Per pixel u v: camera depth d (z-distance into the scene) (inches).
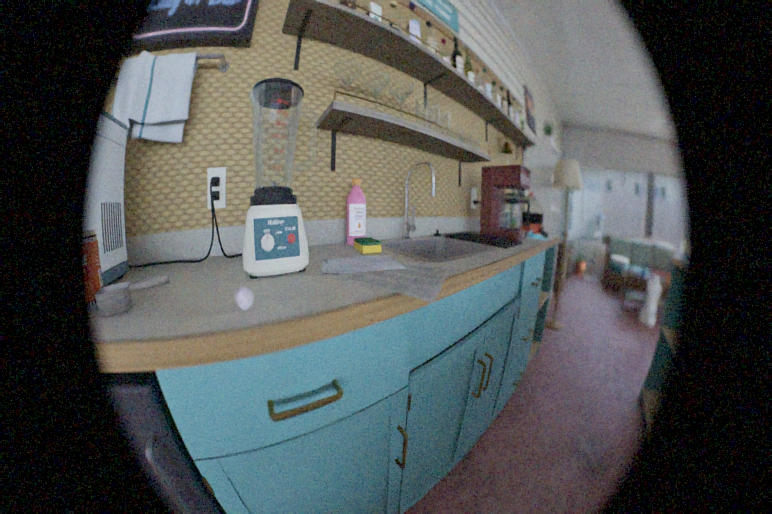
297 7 19.70
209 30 16.07
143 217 15.90
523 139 65.01
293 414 10.14
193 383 7.69
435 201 46.69
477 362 25.67
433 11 40.93
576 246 150.42
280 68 24.97
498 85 61.79
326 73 29.28
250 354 9.13
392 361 16.15
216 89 20.06
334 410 13.42
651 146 75.24
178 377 7.12
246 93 22.82
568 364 51.65
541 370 52.99
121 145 9.57
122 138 9.48
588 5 33.76
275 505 10.98
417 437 20.00
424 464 22.80
